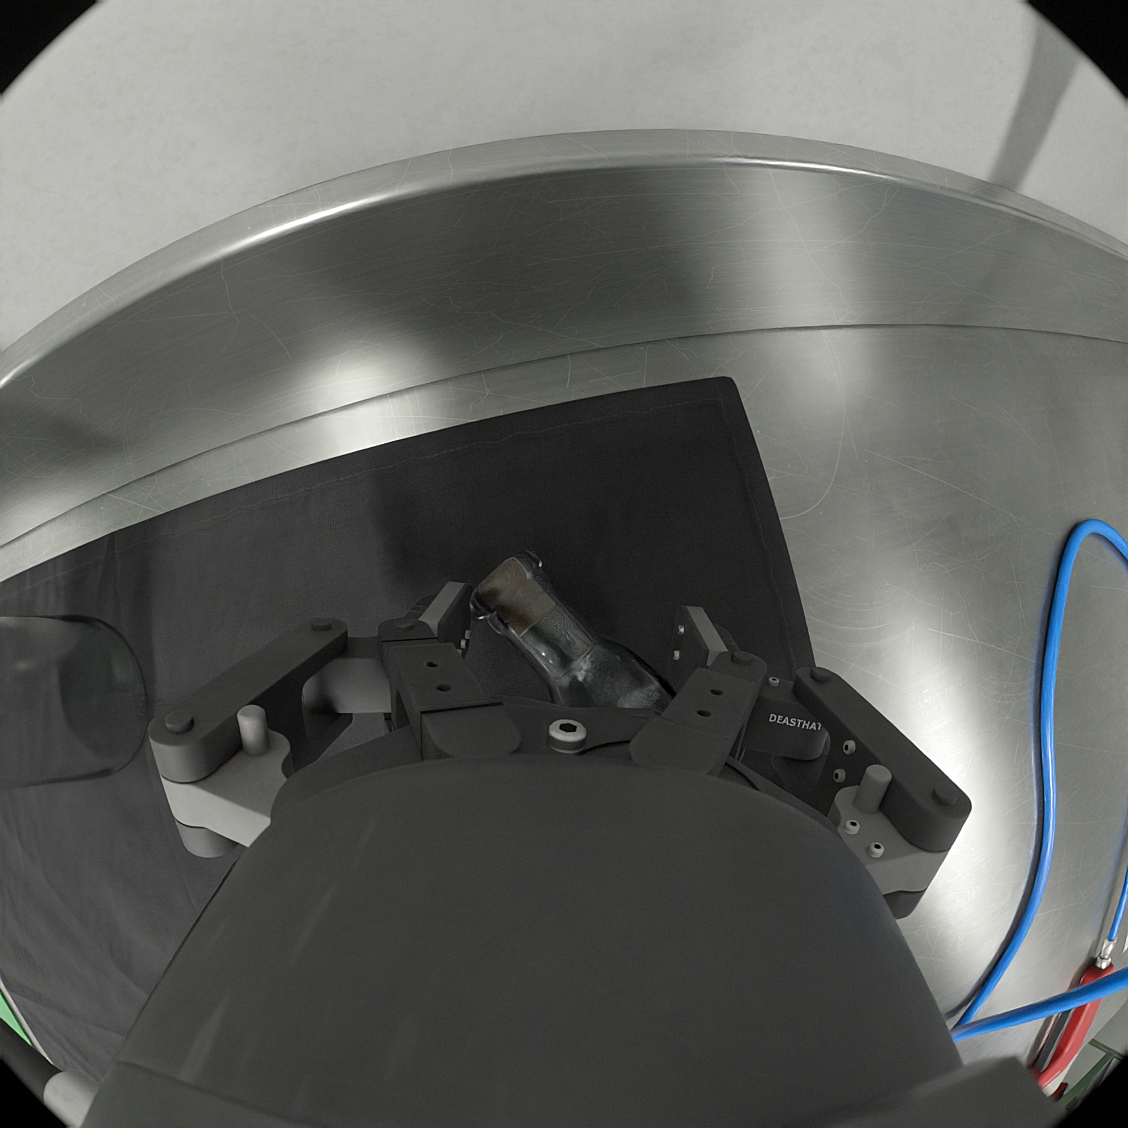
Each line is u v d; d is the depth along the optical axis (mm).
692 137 107
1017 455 212
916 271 165
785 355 208
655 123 112
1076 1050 146
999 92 77
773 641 193
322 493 190
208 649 181
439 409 197
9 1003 133
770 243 146
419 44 73
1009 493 209
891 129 108
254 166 92
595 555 193
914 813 71
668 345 206
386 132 97
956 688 196
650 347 205
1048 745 188
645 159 105
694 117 110
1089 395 225
